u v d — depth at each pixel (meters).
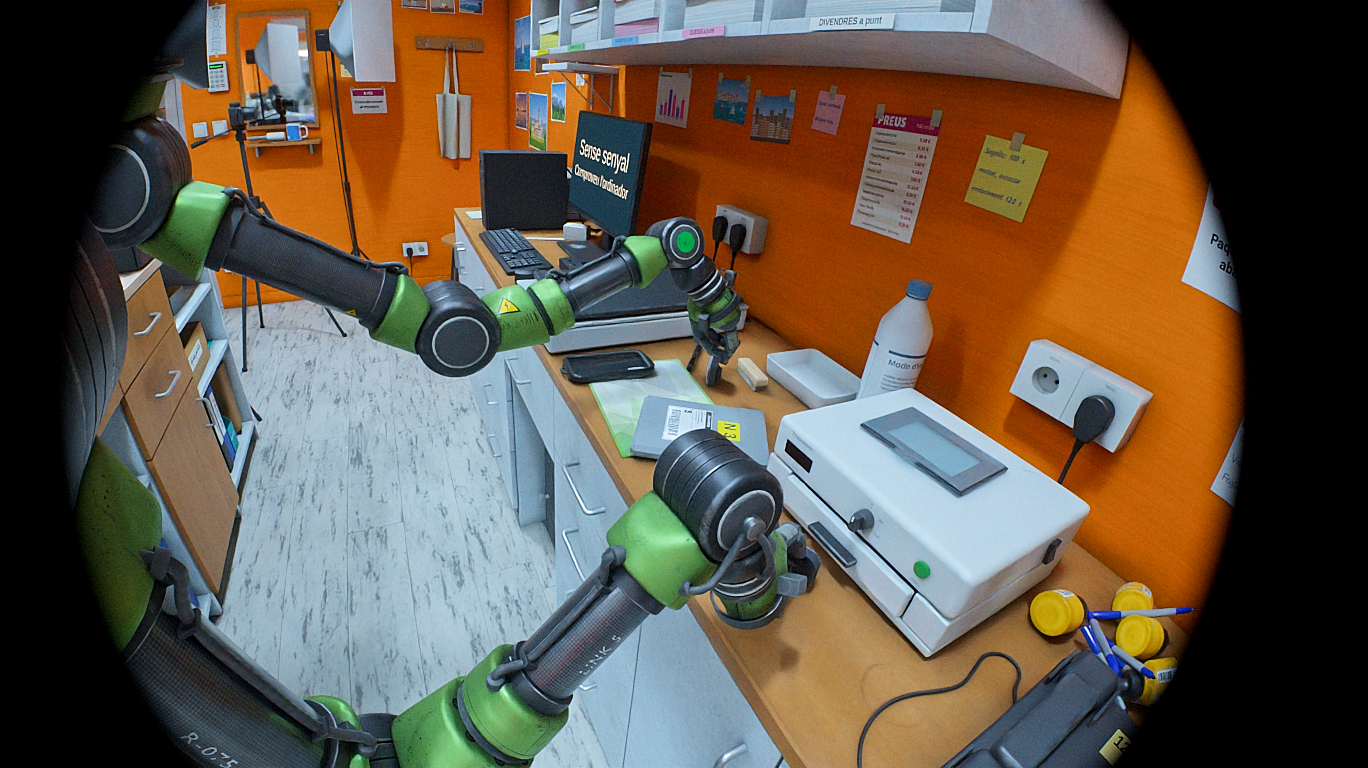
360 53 2.437
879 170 0.924
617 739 0.996
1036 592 0.603
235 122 2.190
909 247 0.897
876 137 0.916
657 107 1.619
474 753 0.318
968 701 0.476
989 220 0.756
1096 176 0.604
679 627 0.624
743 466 0.344
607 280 0.717
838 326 1.082
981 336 0.801
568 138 2.418
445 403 2.470
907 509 0.532
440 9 2.945
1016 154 0.697
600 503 0.843
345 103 2.975
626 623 0.348
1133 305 0.592
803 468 0.649
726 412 0.867
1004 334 0.765
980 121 0.736
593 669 0.352
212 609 1.353
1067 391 0.652
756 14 0.692
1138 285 0.582
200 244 0.428
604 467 0.800
